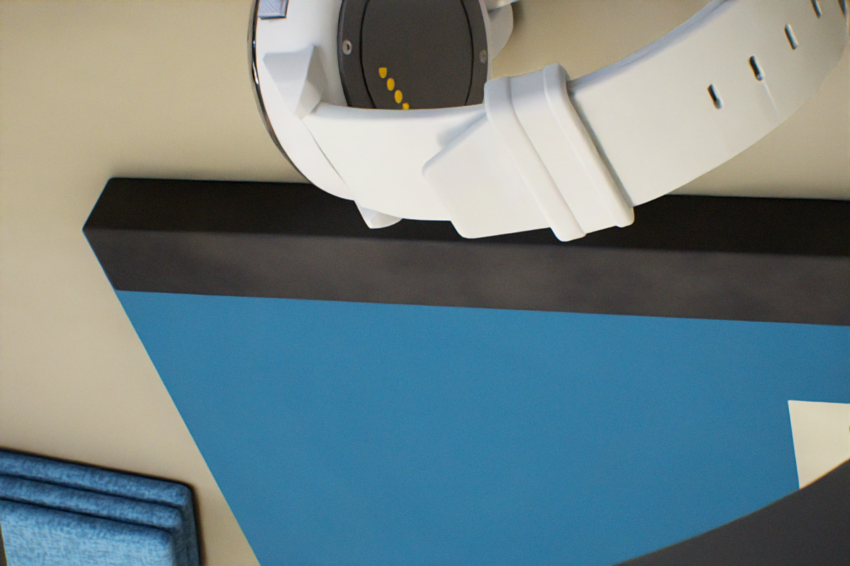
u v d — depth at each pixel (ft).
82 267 1.250
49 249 1.242
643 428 1.183
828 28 0.845
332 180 0.889
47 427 1.418
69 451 1.438
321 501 1.331
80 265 1.249
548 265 1.077
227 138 1.120
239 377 1.231
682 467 1.207
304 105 0.842
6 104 1.137
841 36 0.857
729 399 1.142
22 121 1.146
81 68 1.098
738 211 1.059
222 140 1.122
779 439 1.163
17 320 1.315
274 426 1.268
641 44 0.994
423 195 0.857
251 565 1.519
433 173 0.808
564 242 1.065
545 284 1.091
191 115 1.110
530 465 1.241
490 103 0.790
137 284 1.173
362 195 0.881
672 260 1.051
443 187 0.814
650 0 0.969
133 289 1.178
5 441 1.446
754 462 1.187
